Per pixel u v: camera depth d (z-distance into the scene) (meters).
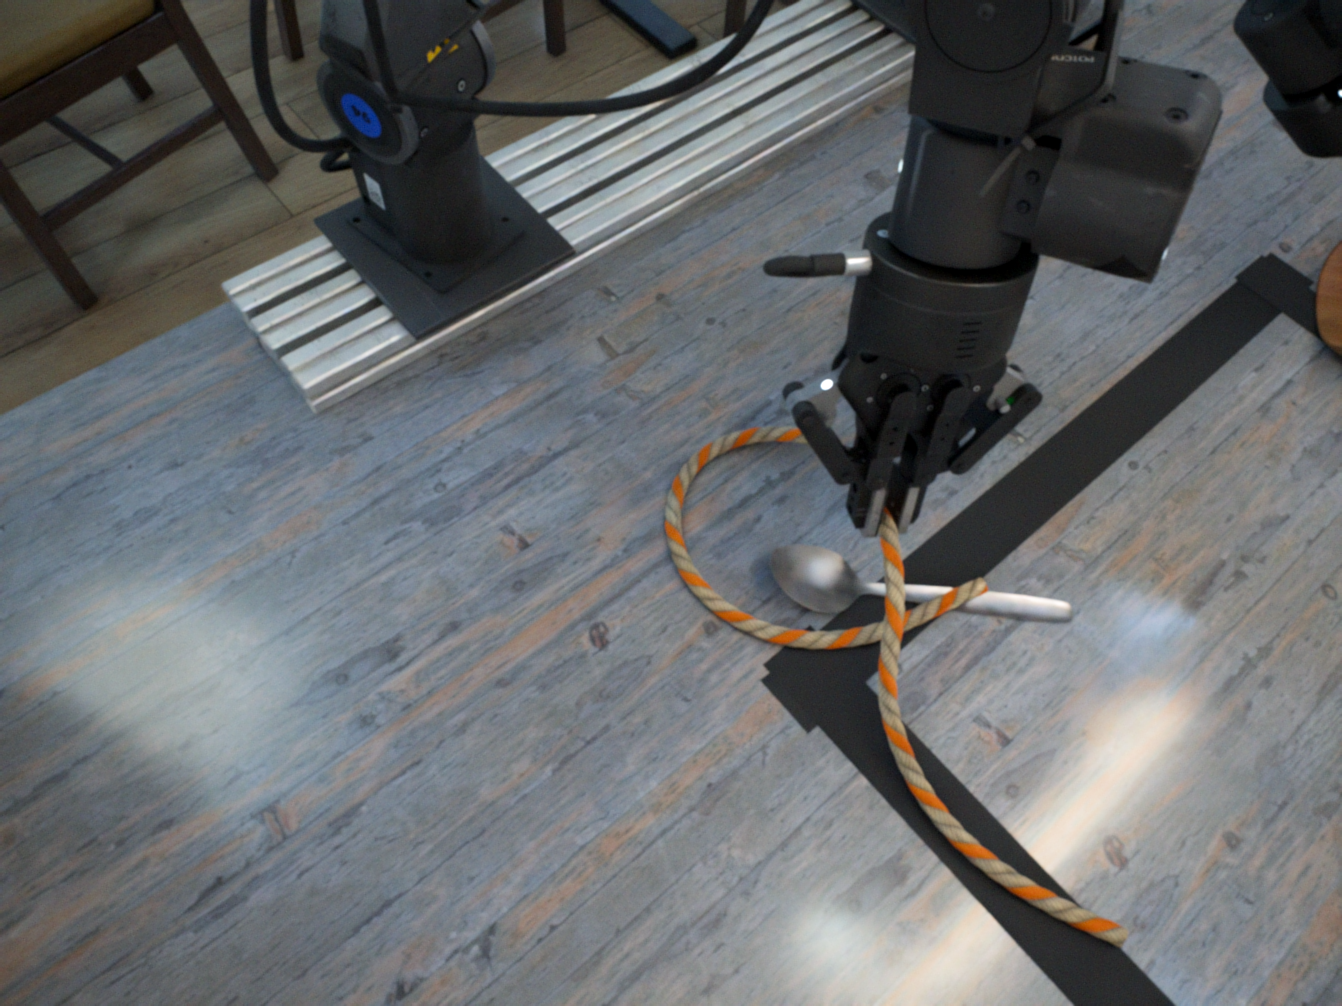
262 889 0.470
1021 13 0.313
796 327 0.671
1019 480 0.614
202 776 0.496
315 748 0.506
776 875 0.485
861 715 0.529
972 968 0.468
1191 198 0.757
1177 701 0.543
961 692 0.539
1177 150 0.327
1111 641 0.560
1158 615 0.570
